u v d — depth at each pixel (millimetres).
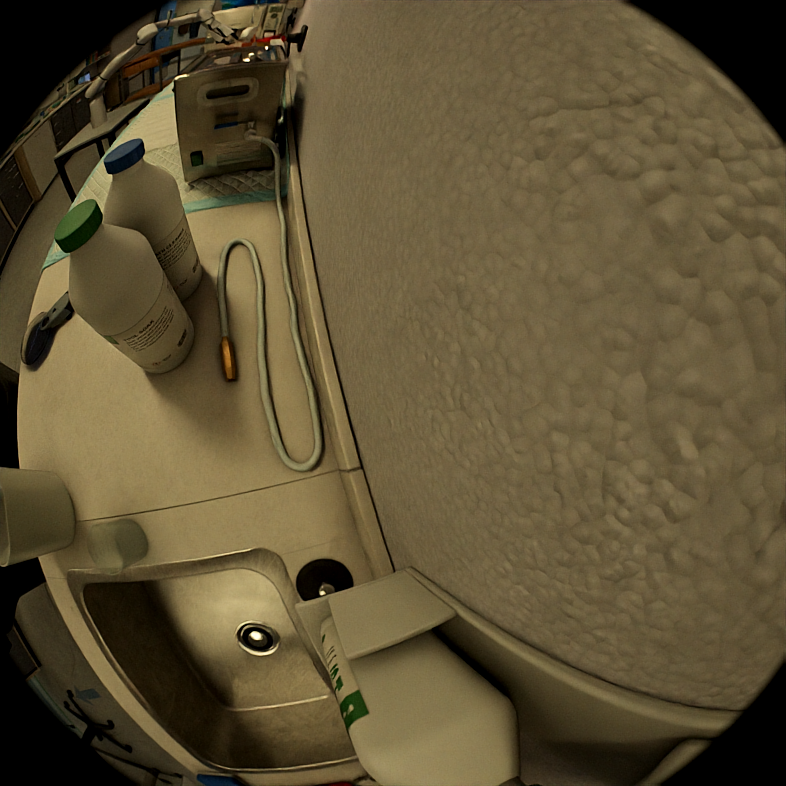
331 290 250
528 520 80
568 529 65
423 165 85
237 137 275
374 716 65
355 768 185
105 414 229
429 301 108
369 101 103
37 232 595
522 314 68
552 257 55
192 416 276
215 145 269
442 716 60
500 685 89
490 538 100
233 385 301
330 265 238
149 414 255
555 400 65
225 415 291
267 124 275
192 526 248
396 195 109
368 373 196
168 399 268
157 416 259
